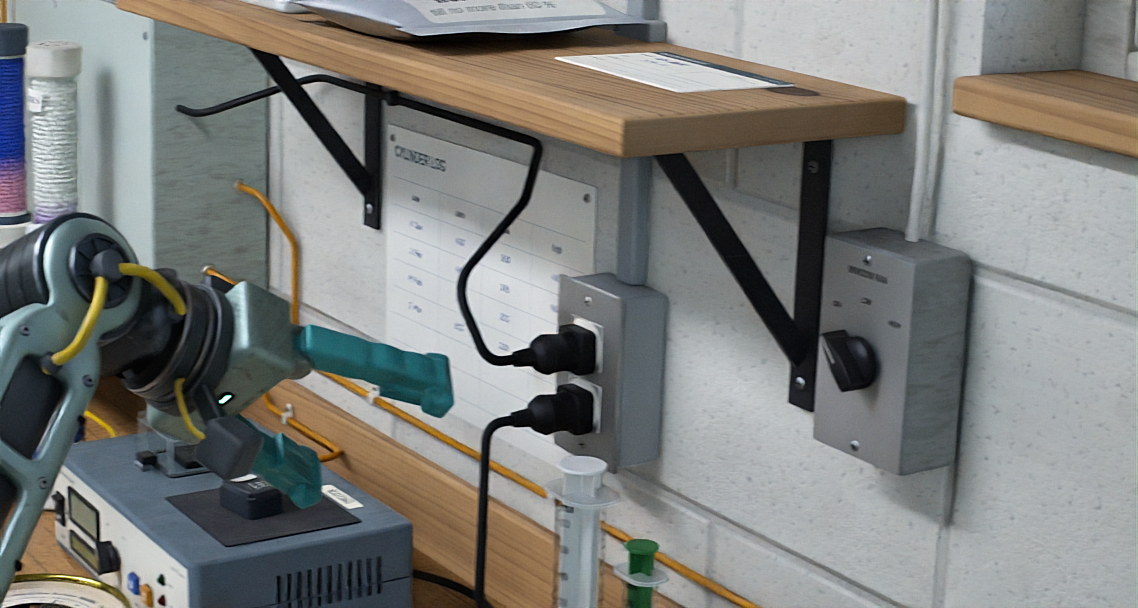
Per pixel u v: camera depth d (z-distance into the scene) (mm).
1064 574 1041
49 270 995
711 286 1266
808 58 1164
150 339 1038
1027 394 1051
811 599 1219
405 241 1576
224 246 1760
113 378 1991
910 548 1140
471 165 1482
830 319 1107
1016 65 1066
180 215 1729
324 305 1709
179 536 1385
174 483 1485
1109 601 1016
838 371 1079
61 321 992
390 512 1446
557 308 1409
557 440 1359
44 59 1708
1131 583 1003
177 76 1698
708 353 1276
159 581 1379
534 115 1059
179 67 1697
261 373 1073
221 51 1715
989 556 1087
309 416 1721
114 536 1454
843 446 1110
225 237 1758
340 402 1706
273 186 1766
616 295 1285
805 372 1190
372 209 1607
